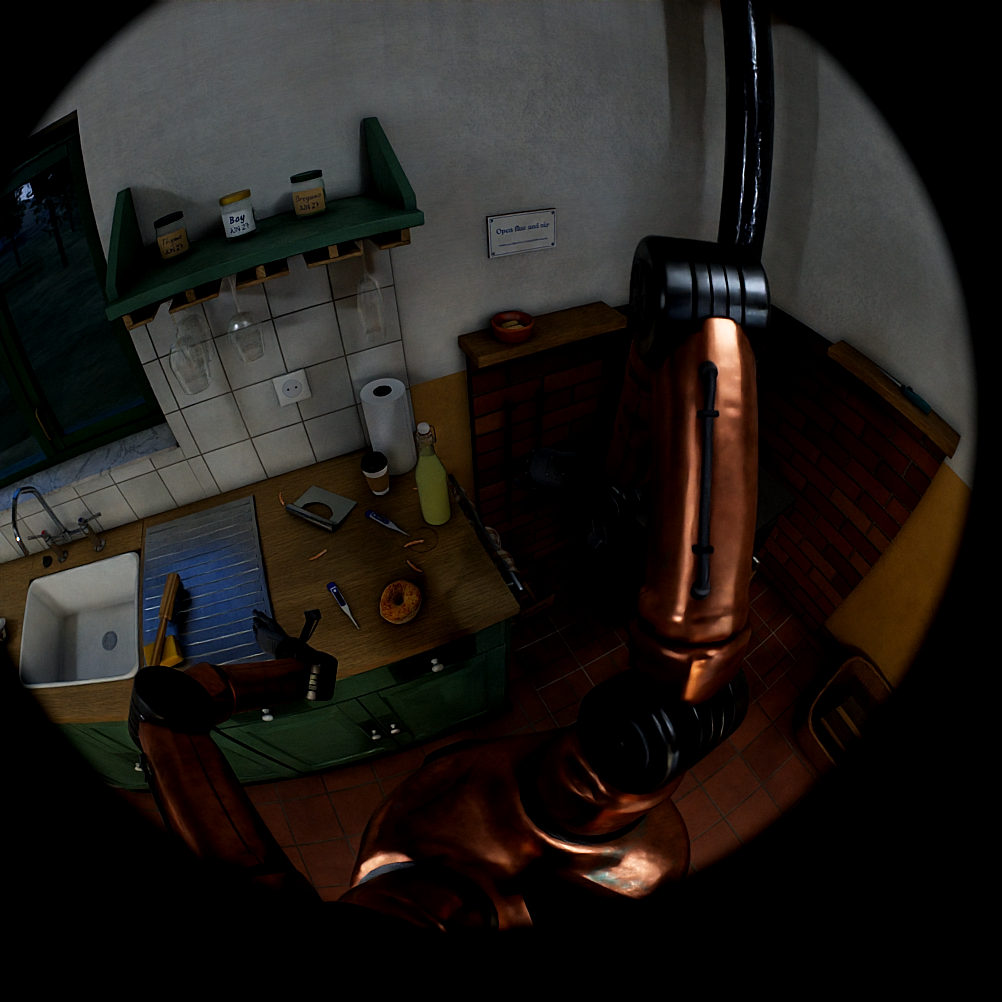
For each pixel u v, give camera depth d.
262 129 0.767
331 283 1.026
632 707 0.262
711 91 1.082
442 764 0.398
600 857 0.272
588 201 1.175
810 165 1.038
